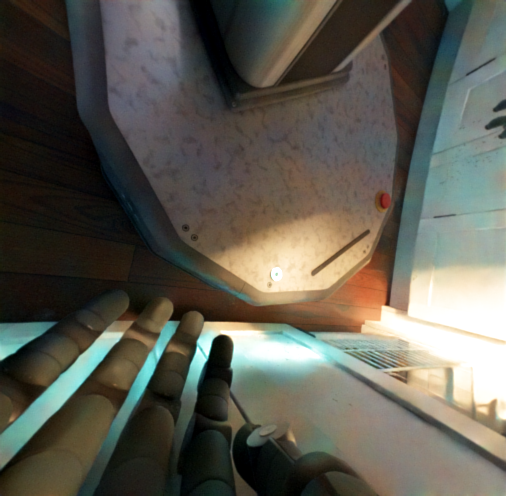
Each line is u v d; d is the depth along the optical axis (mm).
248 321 594
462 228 757
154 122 229
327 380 281
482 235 724
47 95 386
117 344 105
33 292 378
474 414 591
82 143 405
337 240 386
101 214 418
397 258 970
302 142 336
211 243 264
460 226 762
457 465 195
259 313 612
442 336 763
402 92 942
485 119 790
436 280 789
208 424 98
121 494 63
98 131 209
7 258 364
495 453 212
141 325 115
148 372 227
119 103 214
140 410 93
